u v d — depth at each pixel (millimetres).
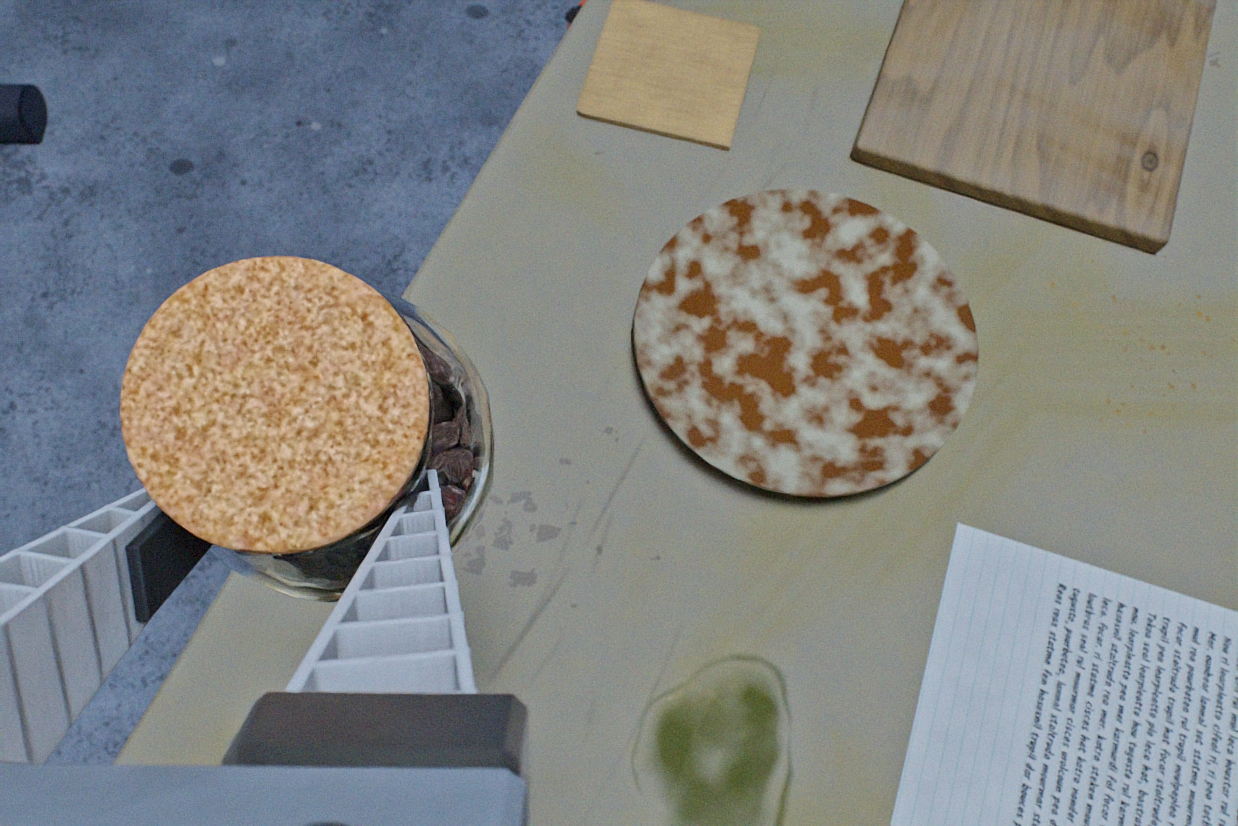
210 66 1640
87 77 1629
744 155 691
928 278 640
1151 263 664
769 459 597
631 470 607
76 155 1574
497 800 84
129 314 1475
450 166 1576
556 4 1697
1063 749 551
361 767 88
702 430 601
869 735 553
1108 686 564
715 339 634
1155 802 542
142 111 1606
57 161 1569
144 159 1573
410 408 162
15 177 1558
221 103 1614
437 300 647
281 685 558
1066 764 548
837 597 580
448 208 1548
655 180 683
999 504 602
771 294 646
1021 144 678
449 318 642
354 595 136
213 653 564
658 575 584
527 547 589
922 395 615
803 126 700
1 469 1385
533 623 573
